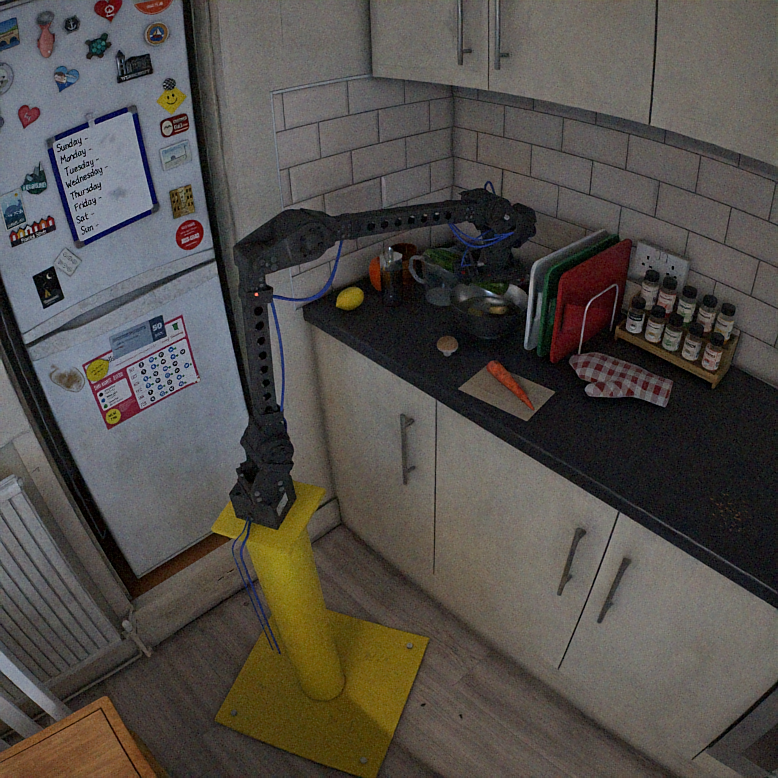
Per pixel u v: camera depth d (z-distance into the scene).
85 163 1.083
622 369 1.280
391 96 1.501
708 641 1.039
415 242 1.836
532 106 1.482
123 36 0.996
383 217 0.955
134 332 1.370
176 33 1.079
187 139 1.240
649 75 0.899
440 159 1.751
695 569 1.000
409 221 1.028
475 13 1.093
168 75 1.122
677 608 1.076
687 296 1.323
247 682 1.642
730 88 0.796
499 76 1.141
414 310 1.603
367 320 1.568
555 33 0.990
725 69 0.783
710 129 0.866
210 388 1.621
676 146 1.233
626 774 1.355
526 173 1.611
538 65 1.059
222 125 1.242
